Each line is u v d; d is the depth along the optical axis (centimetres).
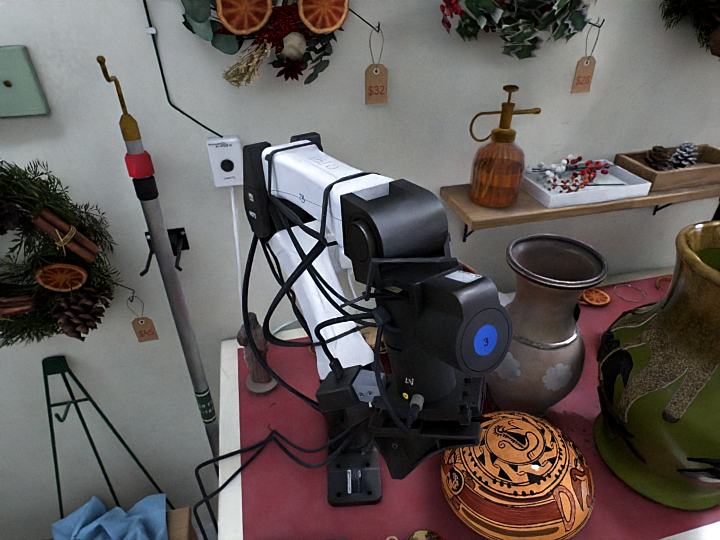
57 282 63.7
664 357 50.6
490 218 70.2
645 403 50.8
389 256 35.7
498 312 33.5
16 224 57.9
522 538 48.4
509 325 34.3
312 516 57.6
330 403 45.7
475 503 50.8
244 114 66.1
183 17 54.0
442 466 57.4
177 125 64.8
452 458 55.8
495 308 33.2
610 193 74.0
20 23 54.5
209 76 62.4
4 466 91.7
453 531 55.9
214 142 65.0
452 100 72.4
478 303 32.2
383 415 41.7
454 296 31.9
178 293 72.4
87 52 57.6
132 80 60.4
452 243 88.0
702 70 80.3
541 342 59.2
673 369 49.6
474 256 91.1
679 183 77.4
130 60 59.2
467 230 87.1
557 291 54.2
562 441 53.7
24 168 63.1
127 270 75.0
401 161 76.1
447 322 32.9
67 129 61.7
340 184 40.9
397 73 68.1
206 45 60.3
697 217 100.3
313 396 73.6
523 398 62.4
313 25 54.5
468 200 75.5
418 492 60.1
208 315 83.6
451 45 67.8
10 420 85.8
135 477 102.7
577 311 75.3
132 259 74.1
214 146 65.2
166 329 83.1
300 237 56.9
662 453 52.0
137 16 56.8
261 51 56.0
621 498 59.1
